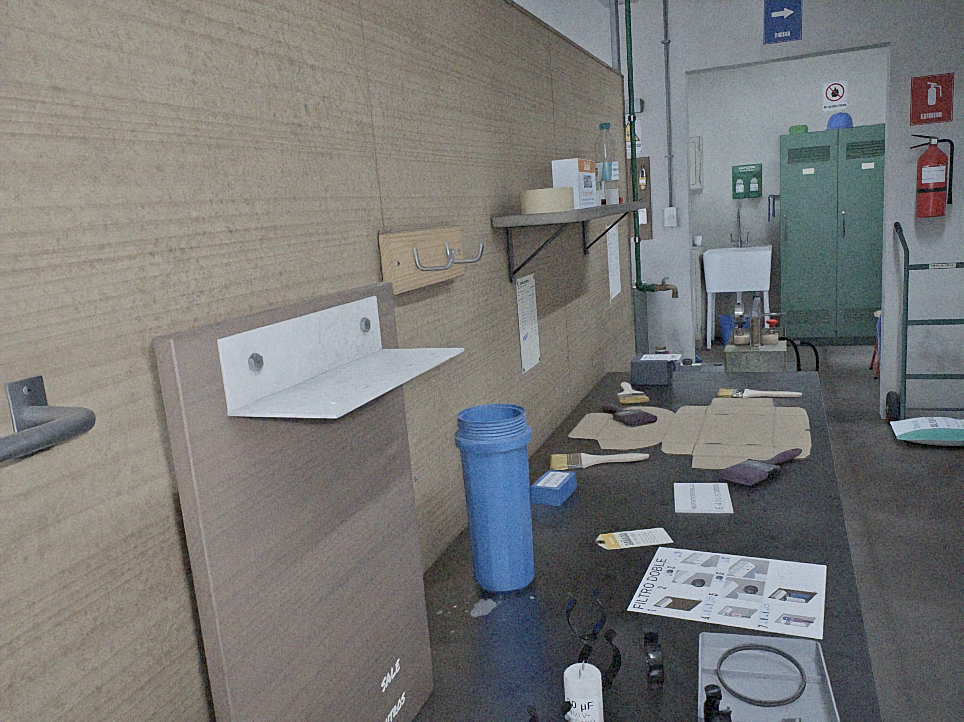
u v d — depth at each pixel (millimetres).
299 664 689
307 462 702
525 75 1811
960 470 3738
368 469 805
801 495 1445
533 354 1851
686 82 4674
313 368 706
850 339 6678
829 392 5282
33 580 620
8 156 602
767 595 1104
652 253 4868
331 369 735
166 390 559
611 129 2719
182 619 771
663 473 1617
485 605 1143
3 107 599
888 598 2669
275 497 658
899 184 4315
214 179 818
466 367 1464
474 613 1123
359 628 786
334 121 1038
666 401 2171
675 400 2173
